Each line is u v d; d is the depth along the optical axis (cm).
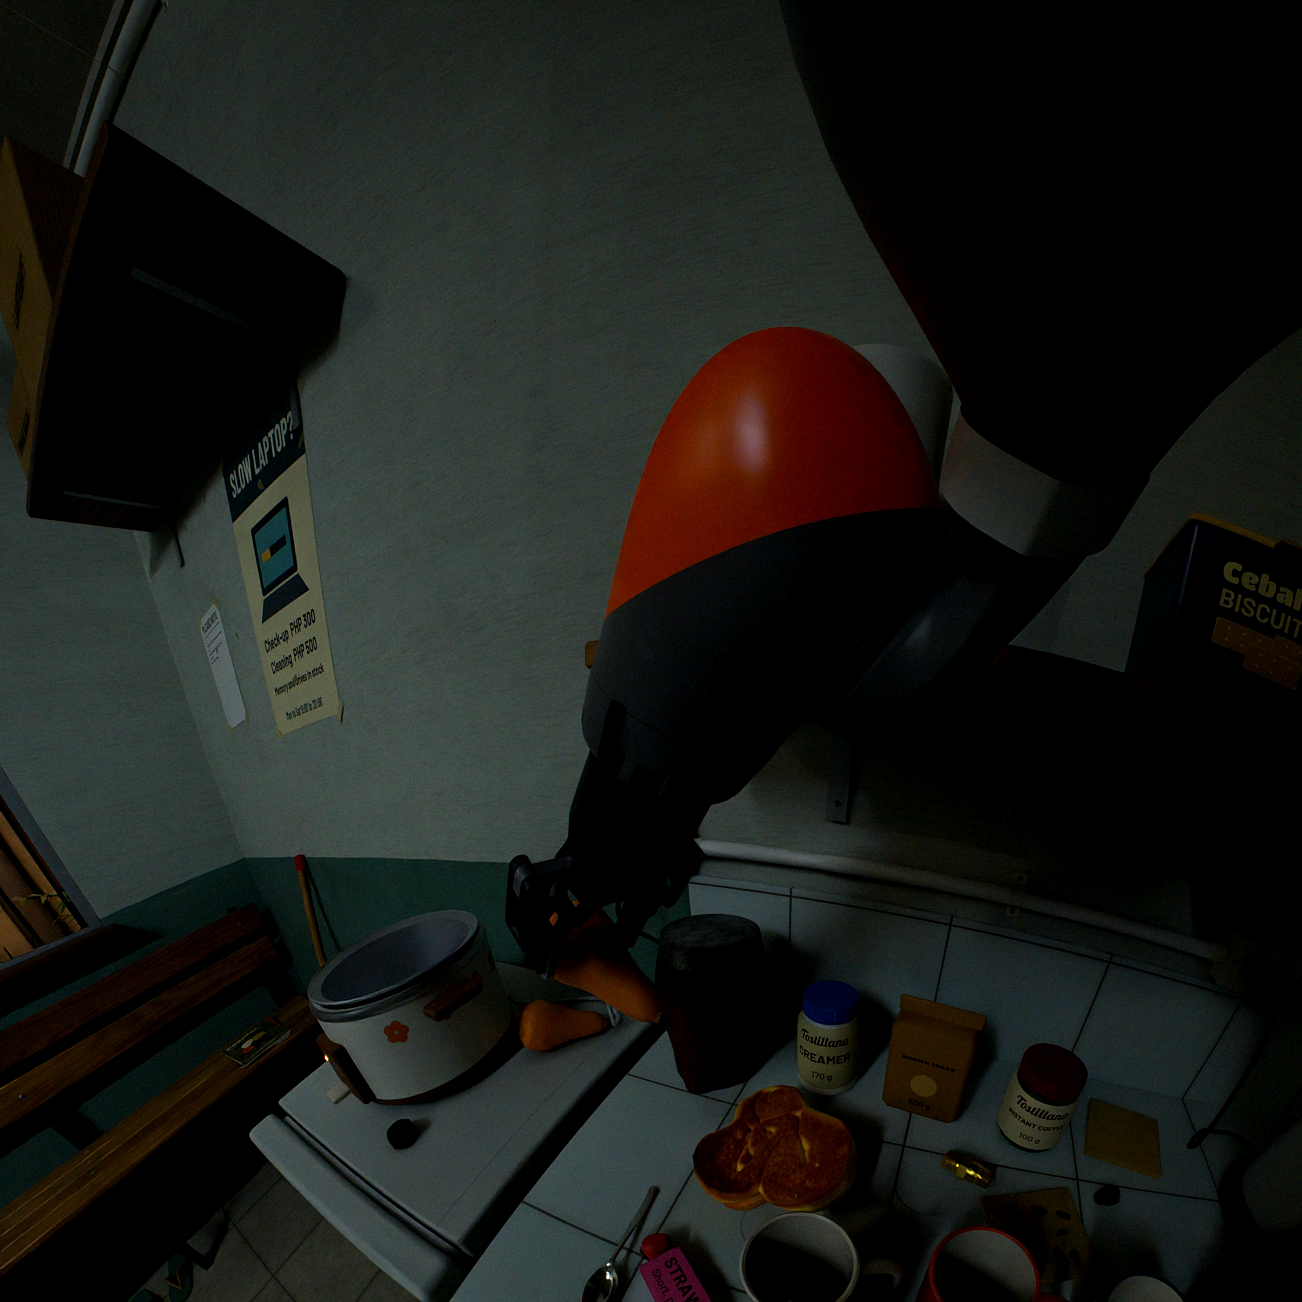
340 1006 30.0
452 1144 37.7
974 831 47.6
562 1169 39.2
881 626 13.0
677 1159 43.2
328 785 51.5
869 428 7.7
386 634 34.7
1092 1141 51.7
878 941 56.3
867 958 58.0
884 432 8.0
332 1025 29.4
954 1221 42.5
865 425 7.6
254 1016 82.3
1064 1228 42.1
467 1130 39.6
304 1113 33.3
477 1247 32.4
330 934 79.6
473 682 40.8
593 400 19.4
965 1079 48.0
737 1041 48.9
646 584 10.8
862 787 46.6
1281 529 21.6
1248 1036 54.0
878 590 11.8
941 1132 51.6
